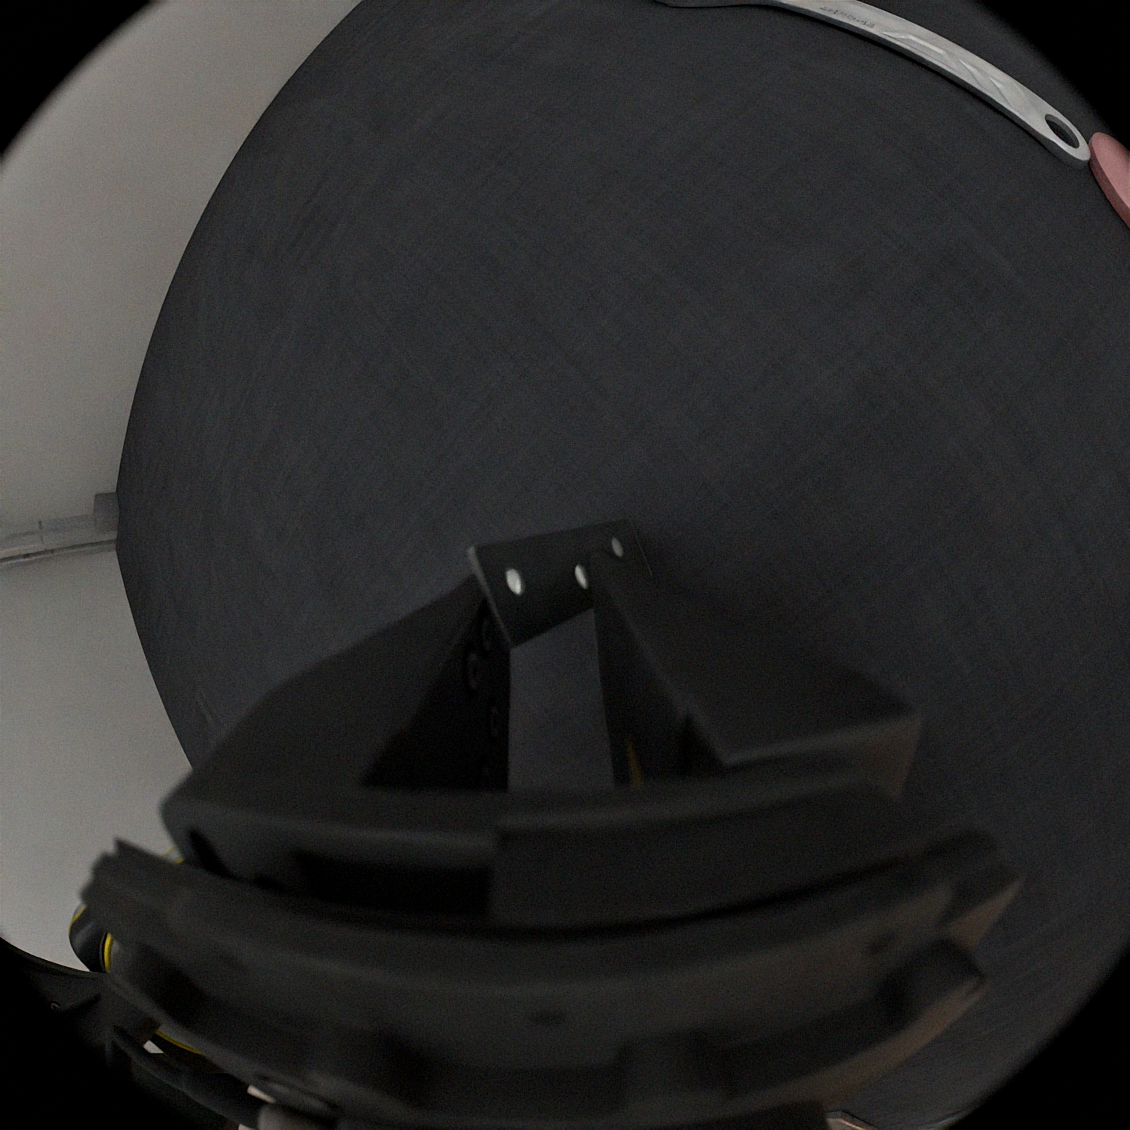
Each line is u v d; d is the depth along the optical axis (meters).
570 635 0.164
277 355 0.229
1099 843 0.071
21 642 0.308
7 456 0.273
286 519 0.235
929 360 0.102
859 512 0.118
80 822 0.267
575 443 0.155
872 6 0.060
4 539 0.314
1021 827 0.094
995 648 0.101
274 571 0.248
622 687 0.075
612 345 0.145
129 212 0.229
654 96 0.121
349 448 0.204
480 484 0.173
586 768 0.168
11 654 0.287
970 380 0.097
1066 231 0.064
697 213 0.125
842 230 0.106
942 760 0.110
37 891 0.159
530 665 0.173
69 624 0.384
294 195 0.218
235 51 0.163
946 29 0.051
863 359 0.112
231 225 0.261
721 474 0.135
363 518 0.205
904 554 0.113
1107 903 0.058
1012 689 0.098
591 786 0.168
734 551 0.136
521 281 0.156
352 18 0.191
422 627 0.068
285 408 0.227
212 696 0.334
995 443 0.096
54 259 0.191
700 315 0.131
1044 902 0.082
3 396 0.227
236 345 0.254
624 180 0.133
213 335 0.273
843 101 0.092
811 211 0.109
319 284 0.207
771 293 0.120
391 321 0.185
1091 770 0.079
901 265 0.100
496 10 0.140
